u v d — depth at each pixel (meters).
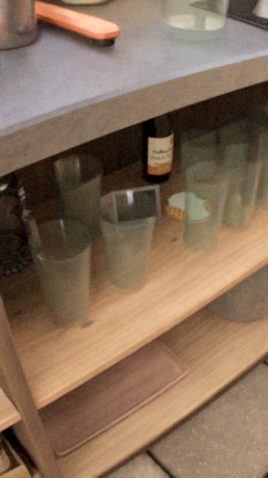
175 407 1.025
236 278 0.796
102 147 0.969
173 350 1.143
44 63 0.451
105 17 0.582
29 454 0.848
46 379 0.644
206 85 0.461
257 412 1.115
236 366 1.106
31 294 0.762
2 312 0.477
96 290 0.771
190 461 1.020
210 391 1.055
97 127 0.404
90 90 0.397
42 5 0.559
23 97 0.390
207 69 0.449
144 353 1.127
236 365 1.108
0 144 0.350
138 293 0.768
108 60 0.453
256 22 0.574
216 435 1.071
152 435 0.972
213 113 1.134
